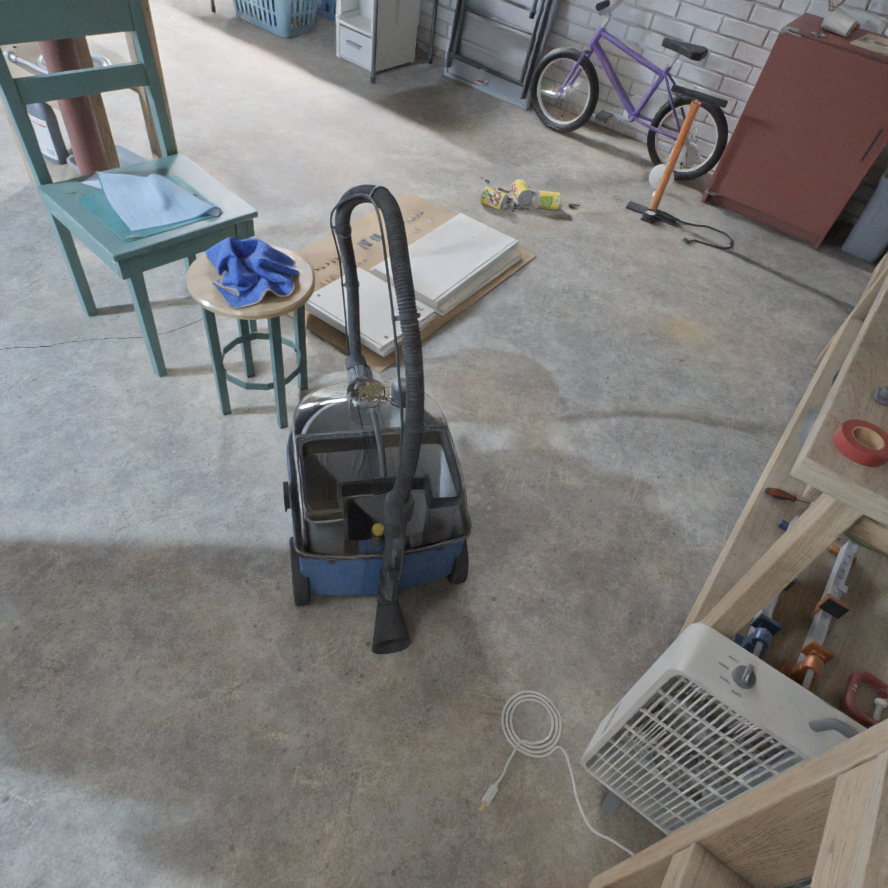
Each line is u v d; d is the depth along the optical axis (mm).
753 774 1051
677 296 2706
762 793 758
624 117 3341
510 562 1728
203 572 1590
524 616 1628
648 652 1609
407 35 3885
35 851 1192
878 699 1323
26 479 1699
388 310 2287
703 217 3208
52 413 1854
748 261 2976
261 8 3955
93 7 1689
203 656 1456
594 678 1545
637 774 1385
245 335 1926
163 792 1275
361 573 1450
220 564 1610
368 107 3535
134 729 1341
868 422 879
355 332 1678
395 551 1277
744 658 1022
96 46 2380
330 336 2231
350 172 3032
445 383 2161
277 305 1602
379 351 2157
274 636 1507
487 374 2220
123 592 1530
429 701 1456
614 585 1725
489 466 1943
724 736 1029
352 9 3837
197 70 3532
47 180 1809
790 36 2734
